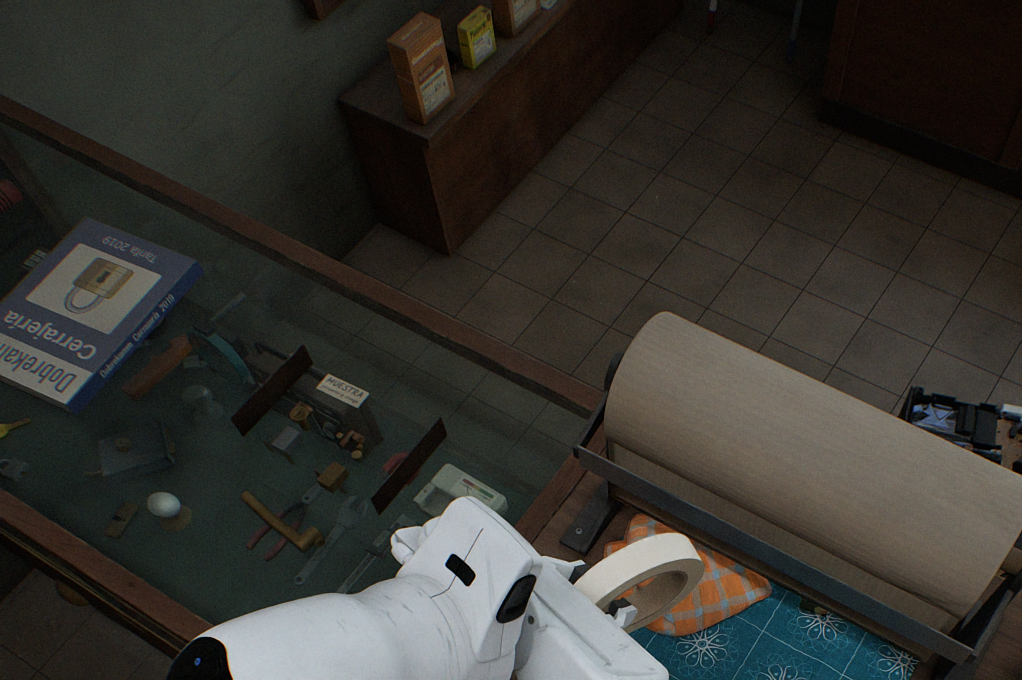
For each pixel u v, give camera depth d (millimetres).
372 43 2280
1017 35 2267
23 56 1615
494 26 2363
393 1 2271
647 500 922
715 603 1043
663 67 2872
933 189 2626
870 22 2440
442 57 2146
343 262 2566
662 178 2671
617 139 2743
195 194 1387
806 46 2896
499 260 2554
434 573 497
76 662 2081
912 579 803
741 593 1059
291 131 2199
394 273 2544
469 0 2410
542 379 1226
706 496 893
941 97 2497
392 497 1151
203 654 403
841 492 791
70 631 2114
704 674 1045
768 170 2674
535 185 2672
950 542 766
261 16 1978
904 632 851
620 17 2700
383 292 1297
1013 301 2448
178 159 1977
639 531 1083
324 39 2149
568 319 2461
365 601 461
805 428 797
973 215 2580
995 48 2320
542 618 553
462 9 2395
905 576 805
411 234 2579
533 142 2633
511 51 2321
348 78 2269
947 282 2481
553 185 2670
